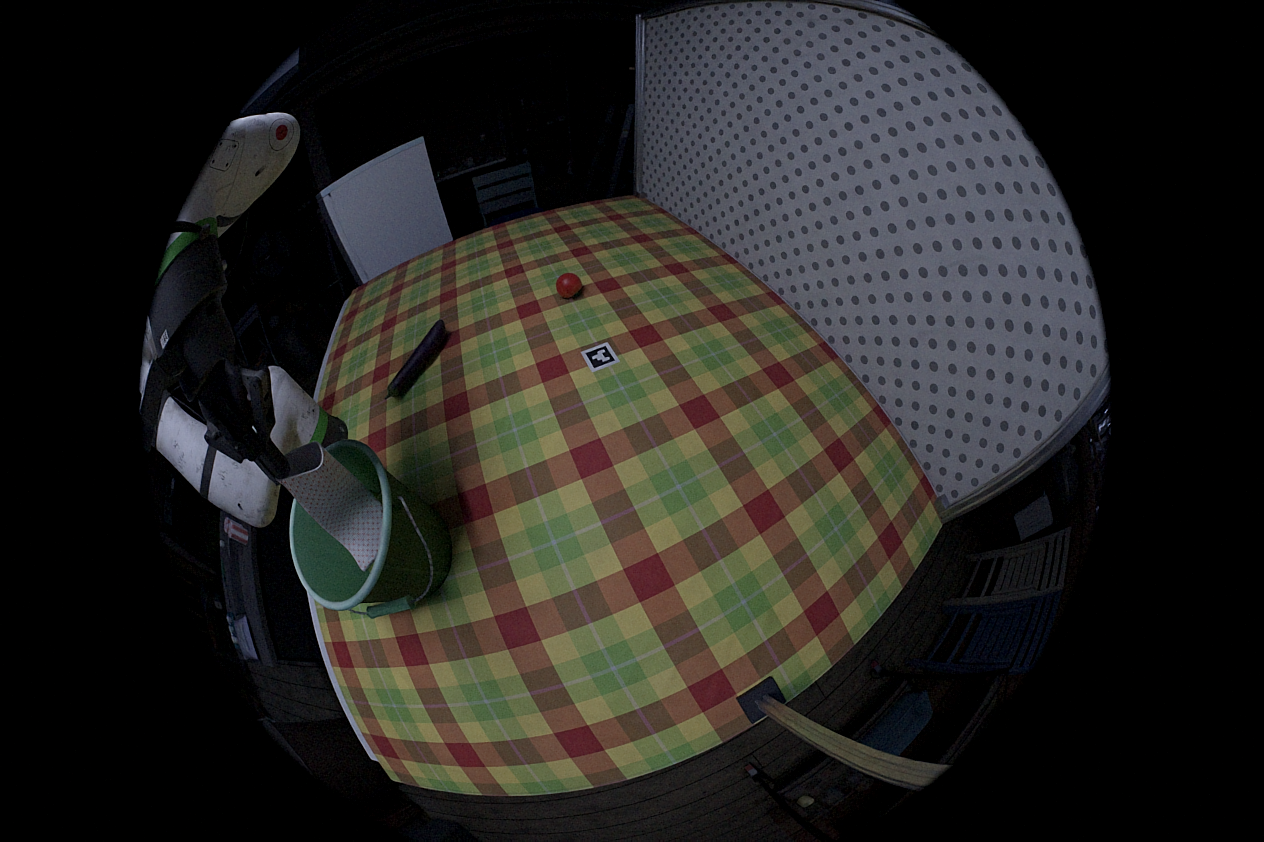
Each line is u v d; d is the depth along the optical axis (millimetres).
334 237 903
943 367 350
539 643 323
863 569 357
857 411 528
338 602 171
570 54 1721
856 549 378
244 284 1342
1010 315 170
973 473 305
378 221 888
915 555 349
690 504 438
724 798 406
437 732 202
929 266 307
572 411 527
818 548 388
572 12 772
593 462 476
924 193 240
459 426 508
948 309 302
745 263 789
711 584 372
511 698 268
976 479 297
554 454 482
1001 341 205
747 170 597
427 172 936
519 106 2858
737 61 364
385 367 591
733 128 542
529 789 160
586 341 618
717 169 685
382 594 226
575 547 403
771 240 658
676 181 876
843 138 319
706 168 720
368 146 1574
